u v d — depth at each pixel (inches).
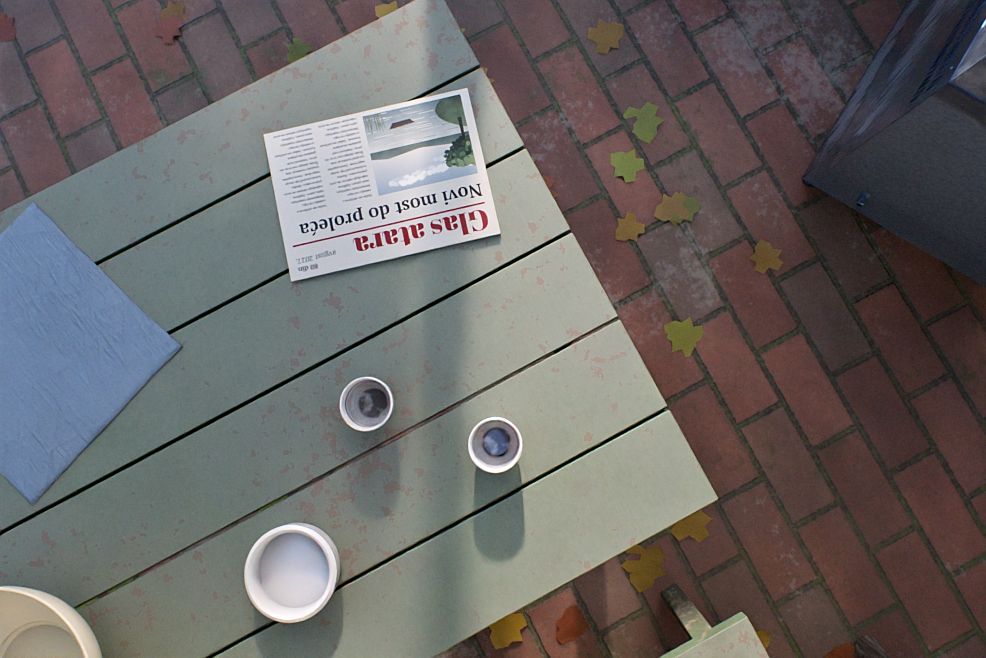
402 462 34.57
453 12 68.86
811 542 61.88
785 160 66.24
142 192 36.59
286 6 69.34
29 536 34.54
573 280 35.51
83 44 69.33
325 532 34.24
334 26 68.96
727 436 63.18
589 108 67.31
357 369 35.19
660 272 65.18
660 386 63.87
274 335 35.49
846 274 64.76
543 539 33.95
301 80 37.16
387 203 35.97
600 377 34.87
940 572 61.32
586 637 61.31
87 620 33.97
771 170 66.15
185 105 68.29
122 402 35.17
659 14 68.34
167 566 34.21
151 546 34.34
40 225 36.41
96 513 34.60
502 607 33.60
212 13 69.42
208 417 35.05
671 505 34.01
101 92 68.65
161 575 34.16
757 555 61.84
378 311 35.52
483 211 35.80
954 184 48.58
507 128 36.57
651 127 66.74
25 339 35.68
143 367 35.36
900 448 62.70
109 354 35.49
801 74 67.25
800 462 62.75
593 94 67.48
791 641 60.89
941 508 61.98
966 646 60.51
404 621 33.62
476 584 33.76
